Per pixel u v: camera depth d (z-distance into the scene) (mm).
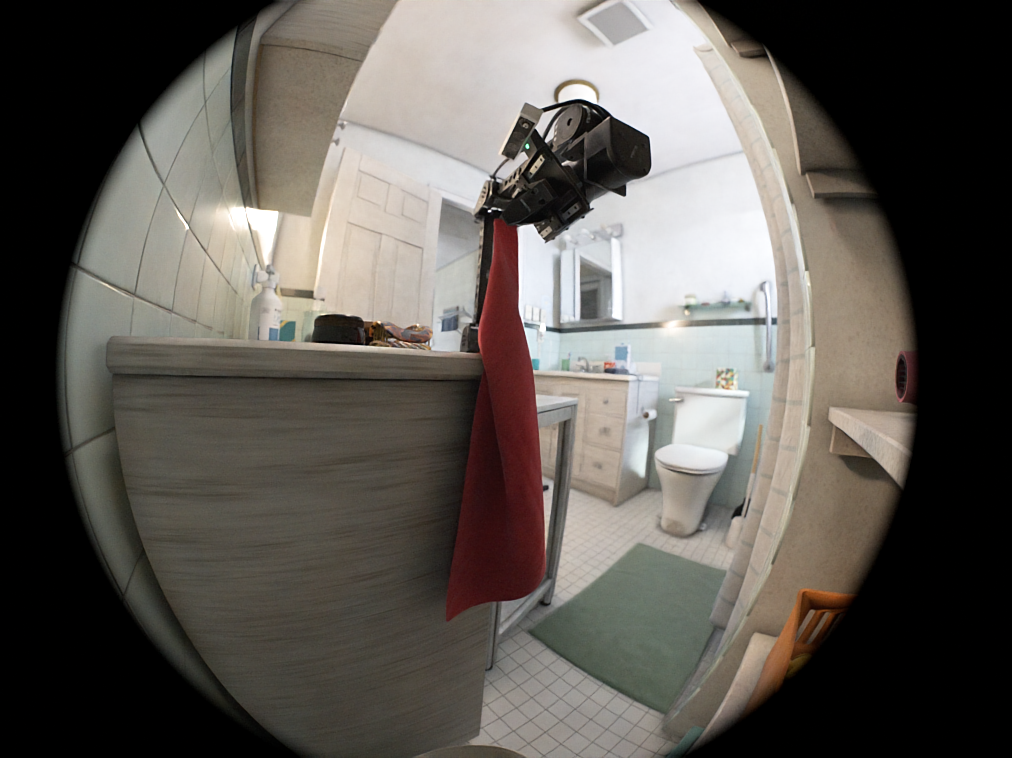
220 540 143
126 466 101
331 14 185
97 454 81
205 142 180
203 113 140
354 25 214
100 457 85
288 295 1355
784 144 226
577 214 289
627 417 1610
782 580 239
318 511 192
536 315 2440
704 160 1467
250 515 160
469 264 3939
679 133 1295
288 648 161
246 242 572
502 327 261
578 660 579
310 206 672
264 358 158
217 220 321
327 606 190
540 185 274
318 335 257
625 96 1123
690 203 1630
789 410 397
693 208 1618
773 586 248
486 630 301
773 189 387
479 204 697
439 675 259
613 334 2215
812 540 219
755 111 244
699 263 1638
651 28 587
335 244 1286
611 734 310
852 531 164
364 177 1351
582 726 354
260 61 188
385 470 225
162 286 189
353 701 189
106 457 93
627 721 339
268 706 126
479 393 257
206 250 306
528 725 377
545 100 1273
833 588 156
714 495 1516
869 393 178
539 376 2191
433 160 1808
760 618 244
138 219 112
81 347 68
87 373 76
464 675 283
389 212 1510
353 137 1447
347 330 263
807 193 222
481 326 263
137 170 82
